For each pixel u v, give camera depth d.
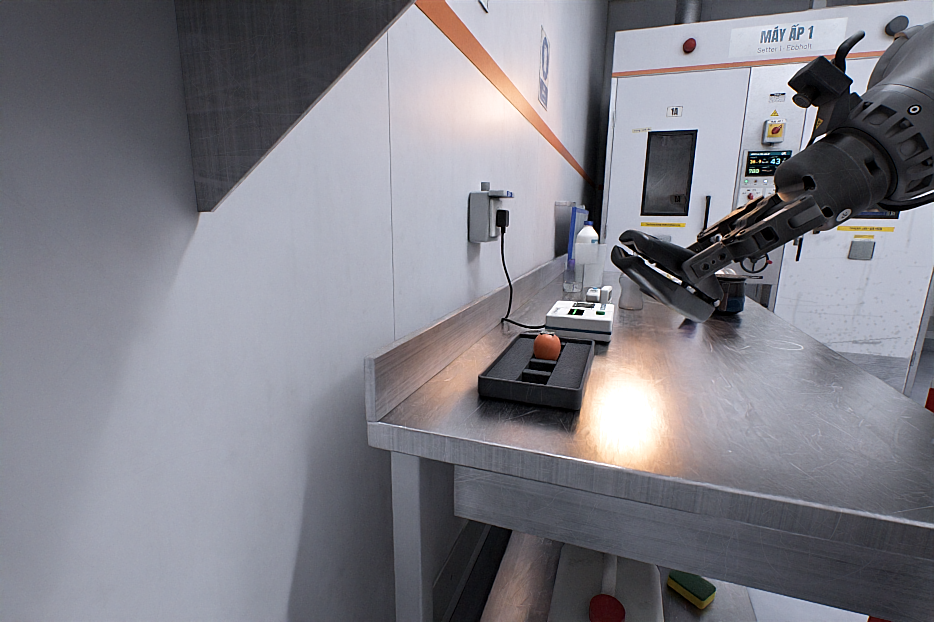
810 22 2.619
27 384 0.267
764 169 2.833
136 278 0.324
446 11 0.791
